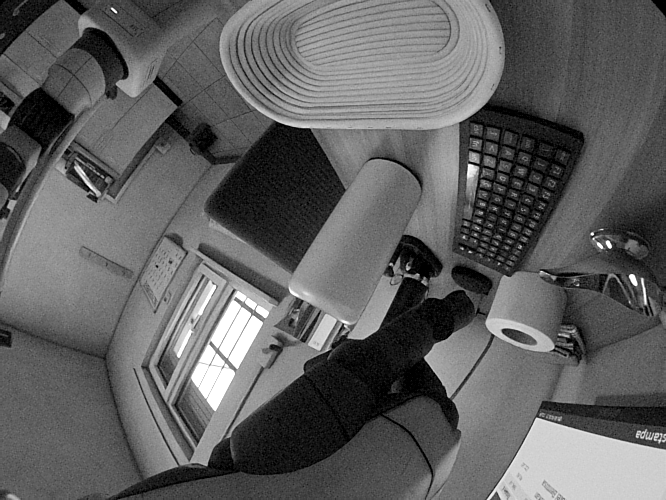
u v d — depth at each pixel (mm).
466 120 188
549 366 557
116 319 2095
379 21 128
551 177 167
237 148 1973
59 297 1483
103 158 1173
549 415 297
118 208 1774
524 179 199
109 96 327
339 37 160
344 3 119
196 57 944
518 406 563
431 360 754
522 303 337
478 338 708
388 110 180
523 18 64
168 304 1635
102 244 1756
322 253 300
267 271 1253
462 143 218
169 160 2002
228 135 1801
